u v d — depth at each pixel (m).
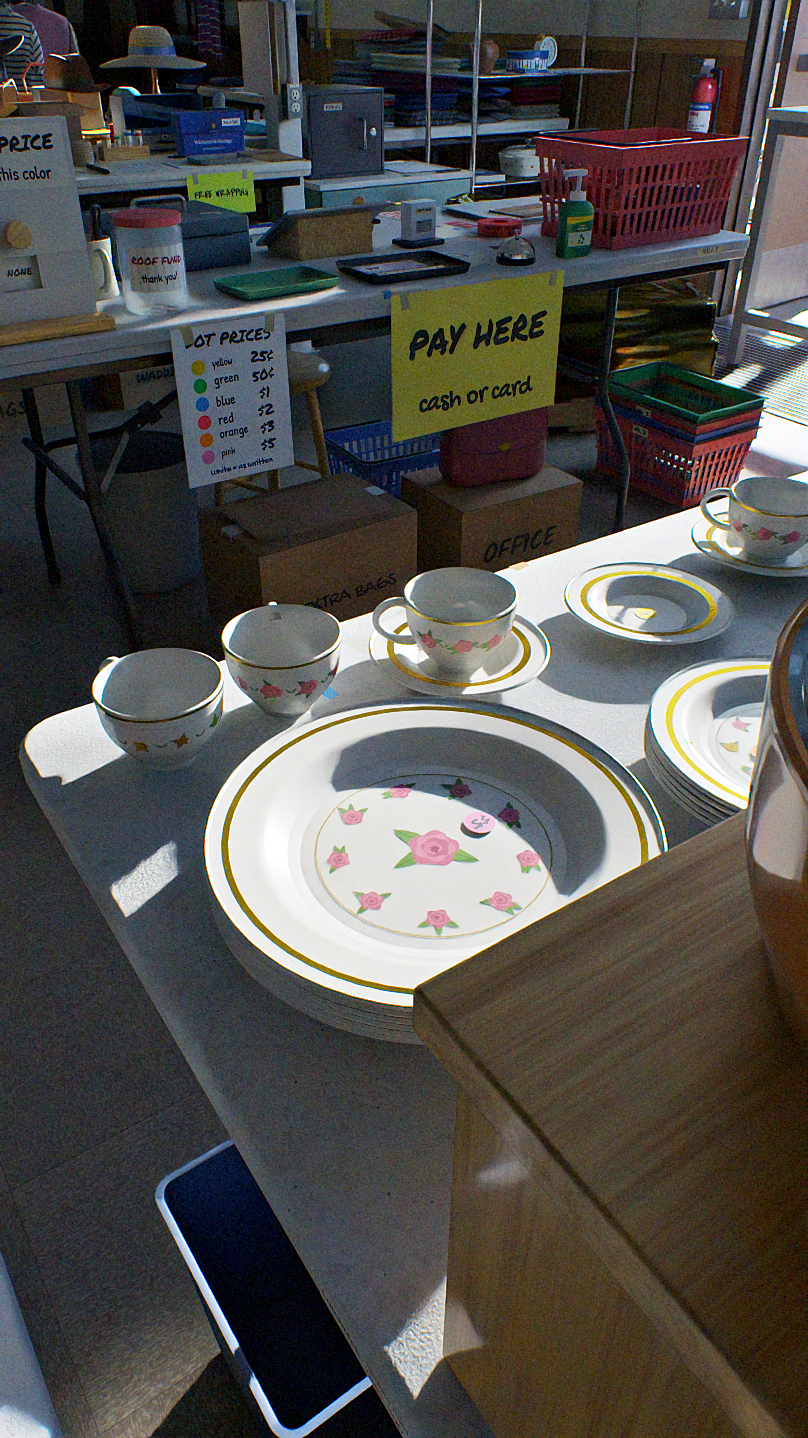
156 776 0.691
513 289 2.029
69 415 3.448
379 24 5.899
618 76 4.619
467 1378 0.375
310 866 0.577
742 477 3.071
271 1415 0.759
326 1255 0.426
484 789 0.634
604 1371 0.271
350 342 4.301
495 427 2.365
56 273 1.609
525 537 2.460
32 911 1.588
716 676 0.727
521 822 0.609
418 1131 0.473
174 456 2.484
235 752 0.713
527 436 2.406
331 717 0.668
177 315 1.727
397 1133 0.472
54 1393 1.036
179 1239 0.868
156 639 2.273
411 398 2.012
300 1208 0.443
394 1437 0.914
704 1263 0.207
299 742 0.647
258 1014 0.528
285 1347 1.069
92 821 0.652
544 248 2.220
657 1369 0.245
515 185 5.388
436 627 0.746
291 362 2.467
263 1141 0.468
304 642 0.777
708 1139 0.229
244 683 0.716
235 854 0.561
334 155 3.942
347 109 3.884
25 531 2.740
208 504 2.893
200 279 1.957
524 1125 0.234
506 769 0.646
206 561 2.273
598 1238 0.221
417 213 2.195
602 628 0.823
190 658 0.713
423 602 0.808
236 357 1.765
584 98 4.821
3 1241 1.163
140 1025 1.411
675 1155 0.226
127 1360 1.061
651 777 0.691
